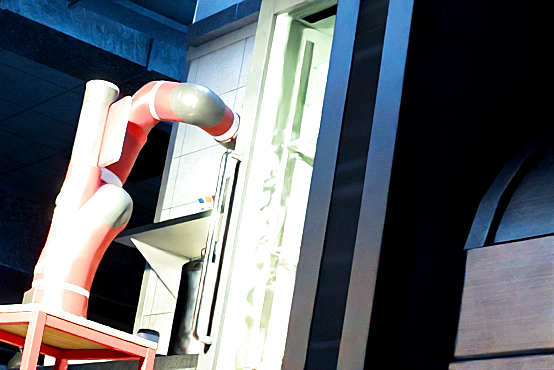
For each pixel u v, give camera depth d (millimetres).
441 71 1605
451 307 1553
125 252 10534
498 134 1650
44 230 10118
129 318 10574
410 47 1576
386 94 1578
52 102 8647
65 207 3077
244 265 3080
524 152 1511
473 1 1662
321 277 1571
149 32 6753
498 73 1669
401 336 1497
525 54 1708
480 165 1621
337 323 1518
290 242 3193
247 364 3059
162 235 4292
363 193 1553
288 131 3243
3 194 9949
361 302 1492
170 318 4516
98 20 6754
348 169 1595
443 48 1613
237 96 4622
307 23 3323
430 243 1548
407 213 1530
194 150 4744
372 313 1473
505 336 1352
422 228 1544
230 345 3020
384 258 1497
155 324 4584
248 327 3078
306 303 1575
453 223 1576
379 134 1564
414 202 1539
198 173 4670
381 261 1494
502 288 1378
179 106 3378
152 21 6615
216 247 3464
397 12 1612
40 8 6552
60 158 9797
